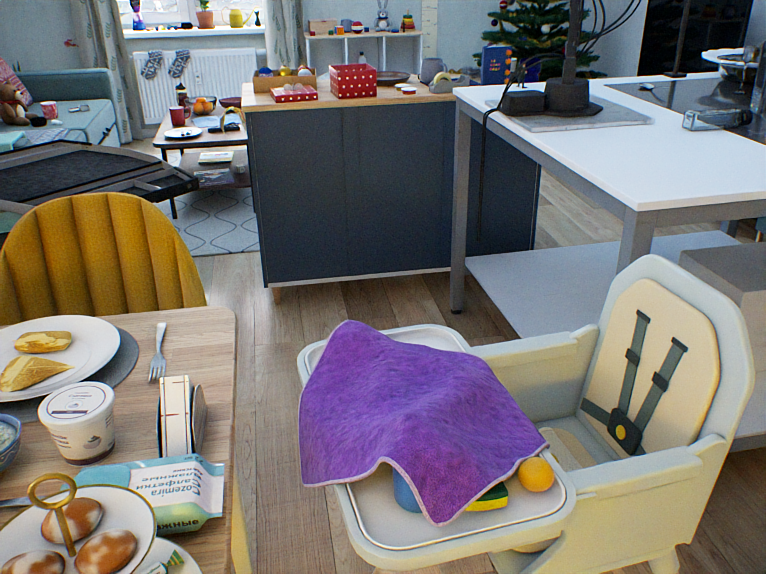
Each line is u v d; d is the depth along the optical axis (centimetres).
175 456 85.4
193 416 90.2
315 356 115.1
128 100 520.0
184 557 74.2
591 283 250.5
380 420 88.8
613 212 146.0
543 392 124.9
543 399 125.7
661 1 411.5
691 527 101.0
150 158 228.0
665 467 91.6
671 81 244.1
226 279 312.1
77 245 166.2
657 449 105.8
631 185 143.8
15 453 89.4
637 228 138.6
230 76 525.4
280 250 275.6
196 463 84.0
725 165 155.1
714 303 96.7
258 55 531.4
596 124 186.8
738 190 139.8
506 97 196.9
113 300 171.6
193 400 91.7
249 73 527.3
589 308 233.7
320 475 90.4
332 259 281.4
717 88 231.6
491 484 79.9
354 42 535.5
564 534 94.3
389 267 287.6
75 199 163.3
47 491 87.5
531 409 126.0
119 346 118.3
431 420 83.8
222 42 522.7
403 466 76.9
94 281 169.4
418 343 118.4
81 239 166.4
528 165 277.6
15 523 65.1
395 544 79.1
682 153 164.2
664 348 104.4
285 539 175.6
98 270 168.5
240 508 146.6
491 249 292.2
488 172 275.9
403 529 81.1
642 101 216.5
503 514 82.9
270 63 518.1
